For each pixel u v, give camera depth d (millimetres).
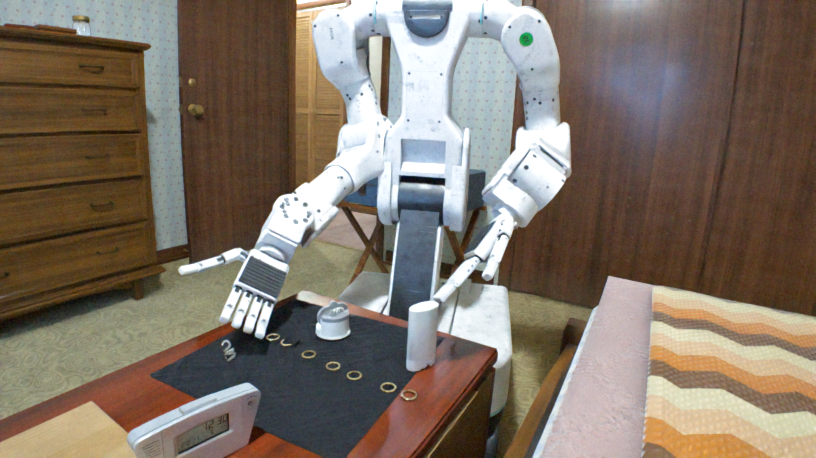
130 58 1762
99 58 1655
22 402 1208
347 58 983
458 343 745
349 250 2991
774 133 1670
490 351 722
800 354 488
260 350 687
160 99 2376
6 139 1413
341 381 617
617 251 2059
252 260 748
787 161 1662
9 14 1663
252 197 2816
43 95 1498
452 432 582
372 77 3909
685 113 1805
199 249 2497
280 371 632
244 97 2627
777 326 567
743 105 1713
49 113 1530
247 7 2525
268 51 2737
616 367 489
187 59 2233
